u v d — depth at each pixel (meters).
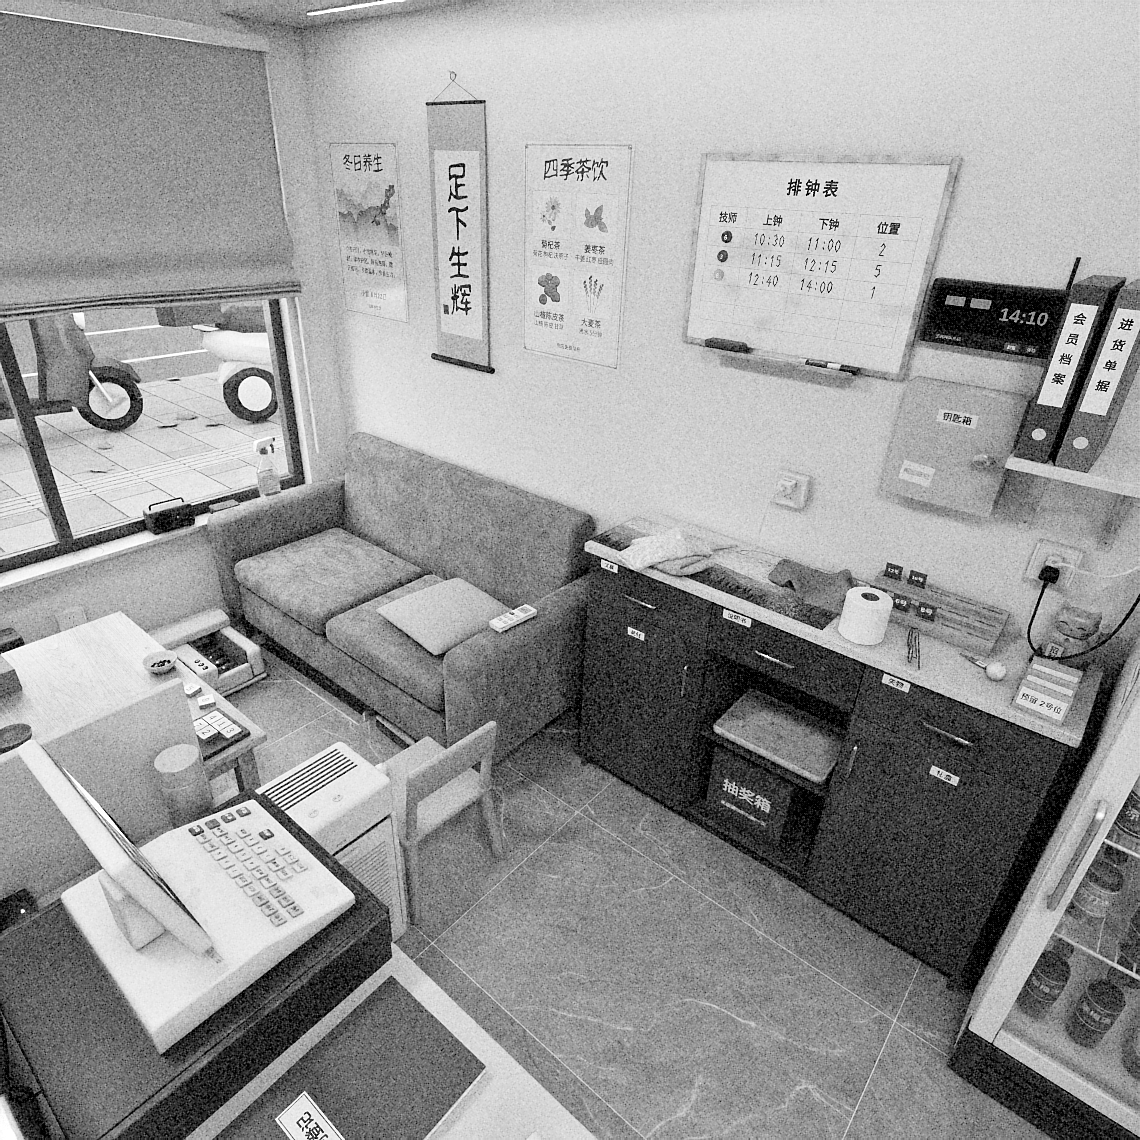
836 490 1.892
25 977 0.913
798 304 1.779
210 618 2.865
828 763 1.978
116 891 0.855
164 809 1.243
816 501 1.939
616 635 2.140
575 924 1.960
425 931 1.927
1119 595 1.567
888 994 1.820
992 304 1.501
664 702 2.108
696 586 1.875
